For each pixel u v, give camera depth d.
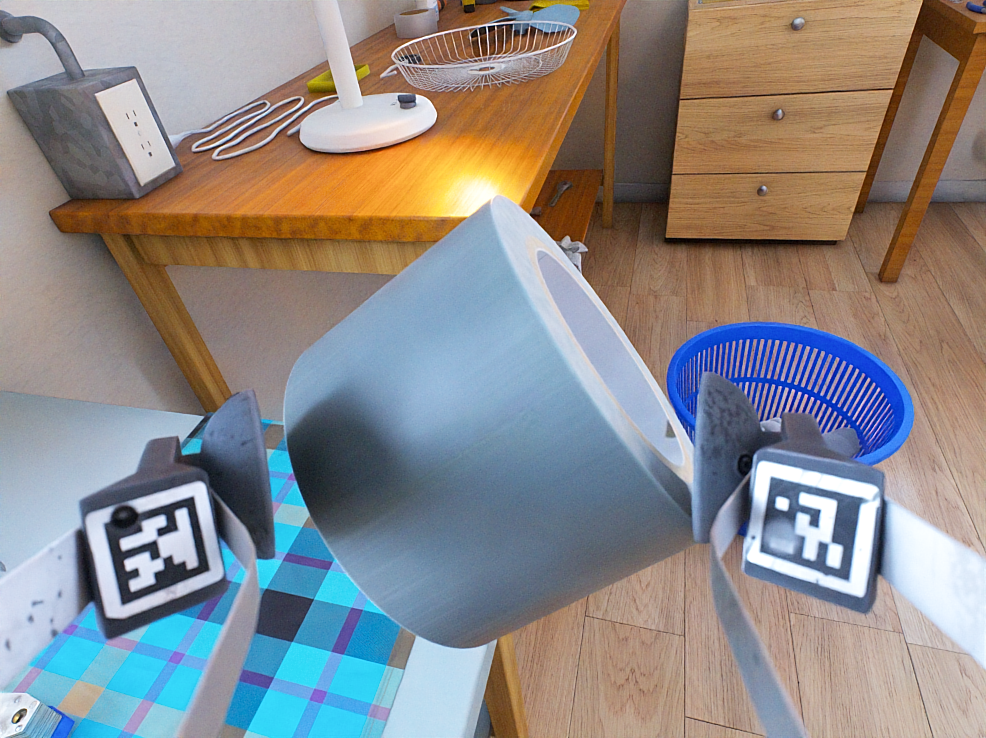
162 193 0.782
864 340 1.697
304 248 0.750
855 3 1.600
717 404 0.121
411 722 0.369
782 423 0.128
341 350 0.158
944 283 1.861
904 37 1.620
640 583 1.201
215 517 0.104
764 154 1.903
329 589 0.448
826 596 0.095
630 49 2.212
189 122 1.003
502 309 0.128
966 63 1.490
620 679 1.063
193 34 0.996
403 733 0.365
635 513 0.129
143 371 0.954
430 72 1.147
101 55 0.841
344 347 0.158
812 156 1.870
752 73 1.767
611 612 1.161
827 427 1.462
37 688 0.416
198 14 1.003
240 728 0.378
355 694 0.386
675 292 2.001
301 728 0.374
